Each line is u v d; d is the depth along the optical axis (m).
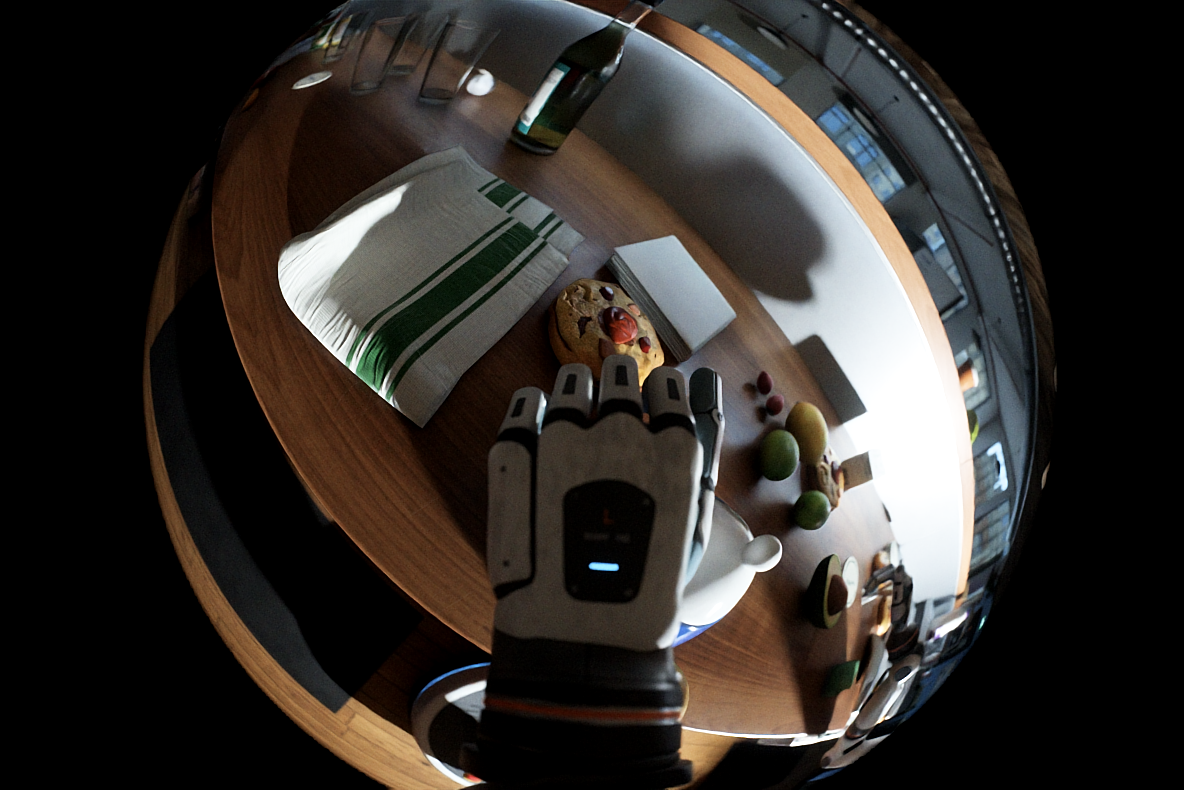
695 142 0.438
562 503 0.114
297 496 0.640
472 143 0.349
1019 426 2.181
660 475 0.121
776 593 0.305
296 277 0.163
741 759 0.776
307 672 0.361
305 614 0.485
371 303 0.207
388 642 0.601
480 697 0.480
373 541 0.159
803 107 3.974
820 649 0.306
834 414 0.560
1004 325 2.306
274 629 0.373
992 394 3.953
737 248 0.515
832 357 0.524
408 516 0.179
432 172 0.251
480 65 0.468
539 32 0.381
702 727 0.188
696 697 0.205
